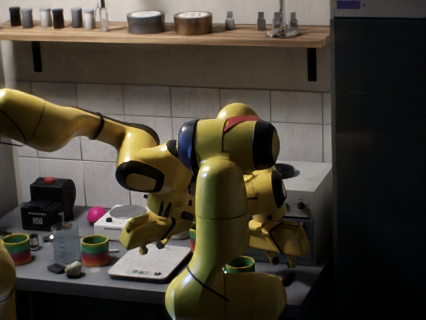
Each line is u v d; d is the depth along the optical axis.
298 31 3.051
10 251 3.148
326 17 3.146
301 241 2.851
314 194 3.003
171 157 2.609
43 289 3.071
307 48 3.188
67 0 3.389
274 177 2.761
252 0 3.200
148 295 2.967
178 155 2.612
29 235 3.259
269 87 3.266
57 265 3.129
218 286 2.379
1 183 3.564
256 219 2.883
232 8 3.227
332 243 3.202
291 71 3.229
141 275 3.009
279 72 3.241
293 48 3.205
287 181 3.082
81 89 3.461
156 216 2.752
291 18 3.092
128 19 3.166
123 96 3.423
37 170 3.604
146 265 3.072
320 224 3.088
